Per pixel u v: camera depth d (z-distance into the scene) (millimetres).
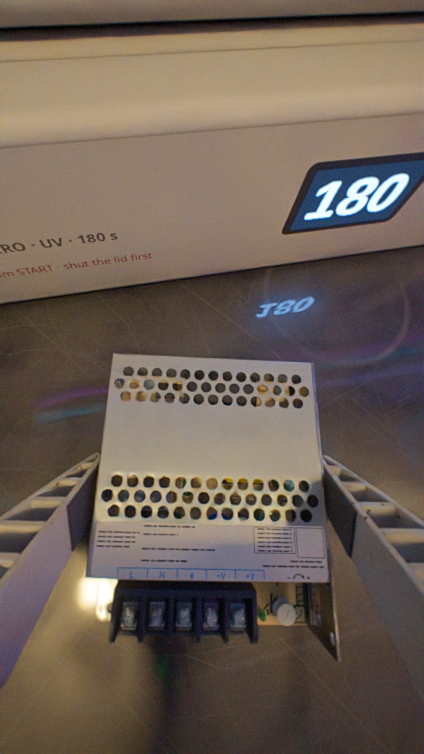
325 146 107
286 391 145
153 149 96
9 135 85
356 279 176
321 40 105
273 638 120
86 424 142
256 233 142
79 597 121
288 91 93
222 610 110
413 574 67
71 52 95
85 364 150
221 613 111
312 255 167
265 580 102
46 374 148
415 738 114
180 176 106
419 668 63
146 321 160
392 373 159
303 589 120
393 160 118
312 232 149
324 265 177
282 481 112
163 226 126
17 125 84
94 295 162
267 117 95
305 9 97
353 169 118
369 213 144
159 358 123
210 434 115
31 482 133
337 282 174
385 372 159
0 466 134
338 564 130
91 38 95
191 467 111
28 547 76
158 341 157
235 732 111
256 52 98
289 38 103
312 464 114
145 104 88
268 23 103
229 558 103
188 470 111
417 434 150
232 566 102
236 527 106
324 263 178
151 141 93
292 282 173
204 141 96
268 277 173
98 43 95
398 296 174
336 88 95
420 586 64
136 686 113
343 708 115
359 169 118
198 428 116
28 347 151
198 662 117
